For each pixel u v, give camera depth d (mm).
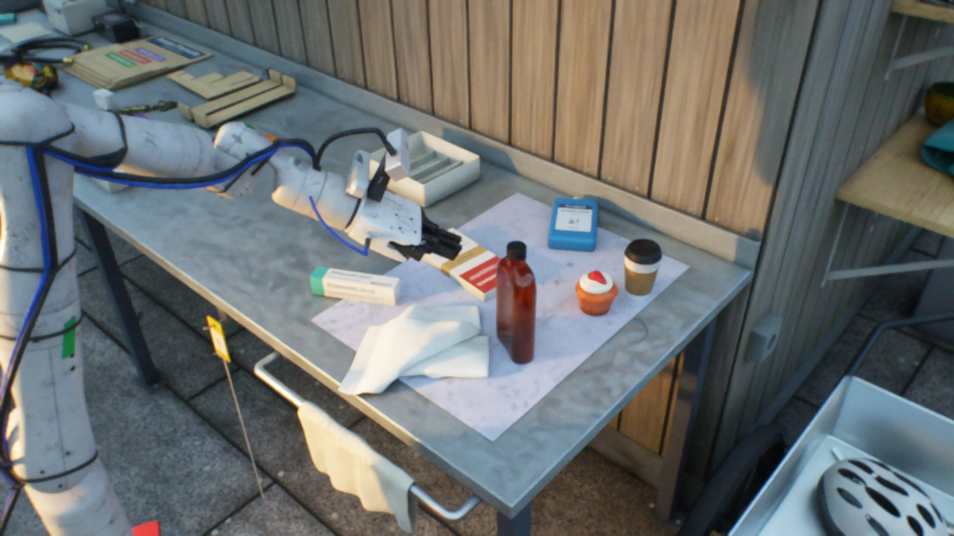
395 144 1093
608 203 1692
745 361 1732
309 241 1629
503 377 1294
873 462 1641
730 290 1471
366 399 1261
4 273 835
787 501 1689
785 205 1496
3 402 843
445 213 1706
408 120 2023
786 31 1282
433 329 1339
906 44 1711
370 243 1115
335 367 1322
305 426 1315
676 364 1805
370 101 2095
